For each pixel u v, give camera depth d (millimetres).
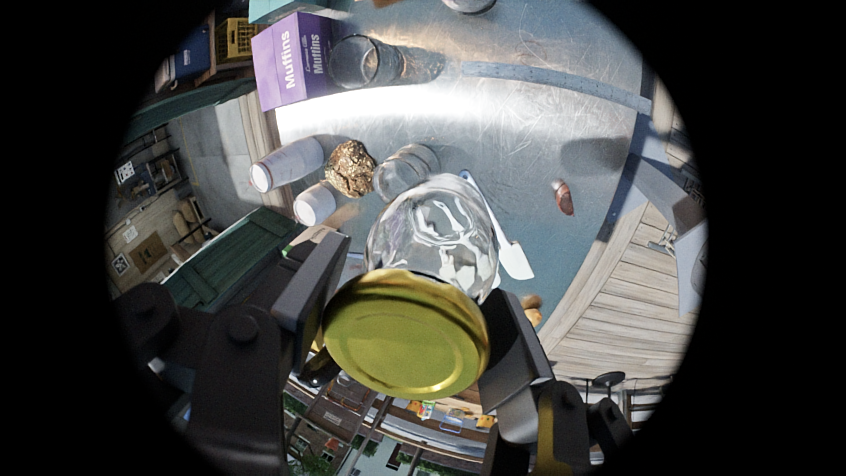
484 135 330
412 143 384
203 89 826
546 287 439
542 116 276
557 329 1597
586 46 183
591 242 345
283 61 280
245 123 1621
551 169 314
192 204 2930
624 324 1286
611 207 954
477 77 281
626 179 837
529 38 215
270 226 1909
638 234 944
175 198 3044
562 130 274
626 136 226
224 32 966
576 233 350
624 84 185
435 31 257
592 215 320
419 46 280
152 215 2616
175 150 2358
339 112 396
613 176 269
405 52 292
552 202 342
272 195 2009
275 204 2067
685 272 301
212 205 2792
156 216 2705
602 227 1045
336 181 443
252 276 2195
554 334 1641
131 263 2252
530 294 466
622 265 1088
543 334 1689
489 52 251
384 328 52
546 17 183
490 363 61
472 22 230
